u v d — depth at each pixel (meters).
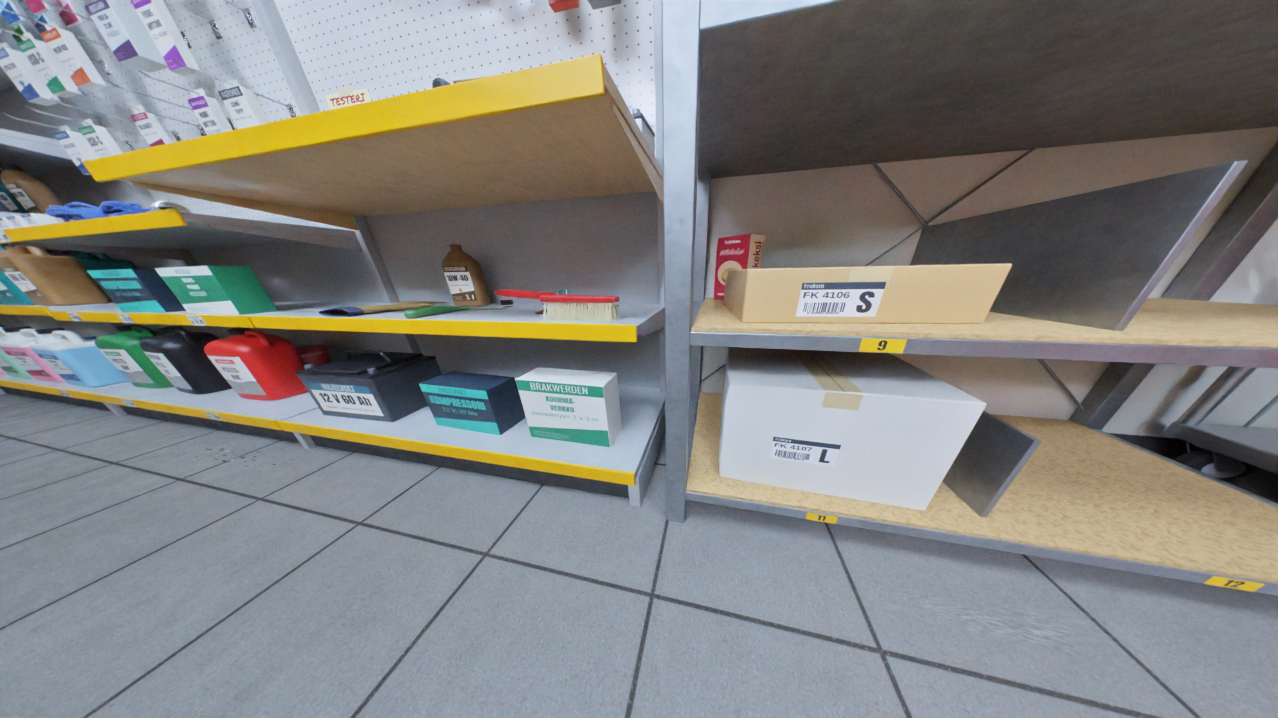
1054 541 0.394
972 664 0.341
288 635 0.382
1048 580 0.430
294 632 0.385
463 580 0.447
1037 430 0.658
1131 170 0.511
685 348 0.383
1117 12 0.241
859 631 0.374
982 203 0.573
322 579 0.452
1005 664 0.340
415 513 0.575
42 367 1.029
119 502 0.619
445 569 0.464
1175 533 0.402
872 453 0.426
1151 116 0.414
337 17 0.662
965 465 0.465
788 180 0.628
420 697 0.323
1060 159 0.524
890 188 0.595
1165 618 0.381
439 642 0.372
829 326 0.356
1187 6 0.237
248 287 0.737
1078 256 0.338
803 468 0.469
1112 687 0.320
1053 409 0.704
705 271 0.717
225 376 0.847
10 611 0.417
